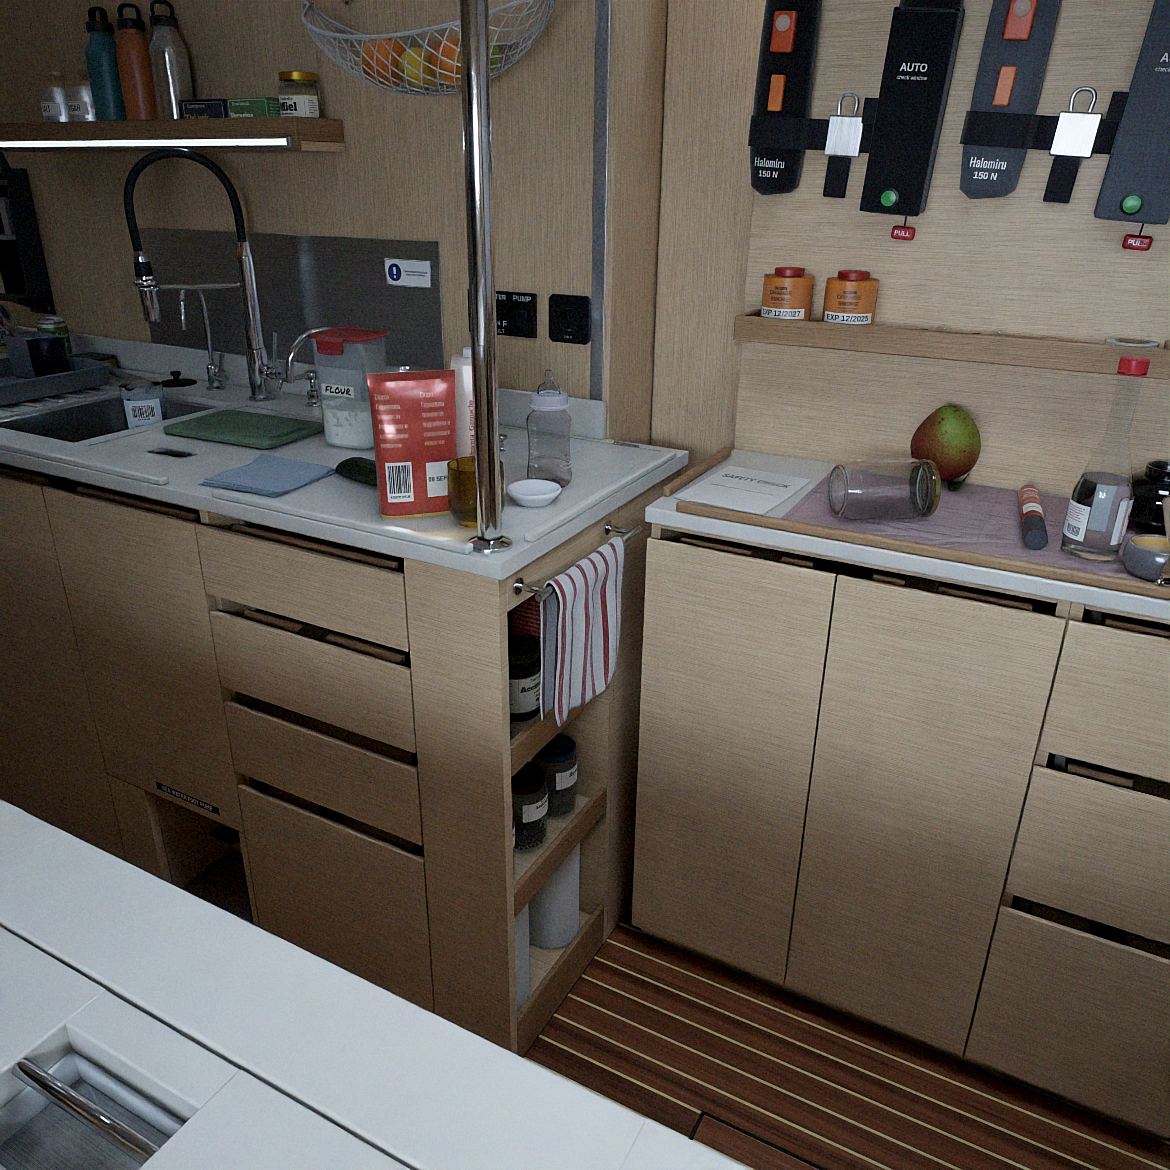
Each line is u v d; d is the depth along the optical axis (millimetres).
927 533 1350
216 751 1652
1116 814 1272
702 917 1696
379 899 1570
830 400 1647
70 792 1968
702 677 1518
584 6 1495
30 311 2439
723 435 1828
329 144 1763
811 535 1336
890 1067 1578
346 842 1559
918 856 1440
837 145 1487
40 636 1807
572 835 1585
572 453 1651
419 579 1273
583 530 1393
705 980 1745
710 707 1530
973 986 1473
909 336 1450
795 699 1449
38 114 2174
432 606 1278
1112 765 1252
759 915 1631
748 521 1374
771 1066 1577
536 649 1432
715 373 1792
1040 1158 1434
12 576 1781
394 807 1467
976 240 1453
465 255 1756
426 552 1235
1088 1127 1481
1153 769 1228
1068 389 1463
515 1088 504
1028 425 1508
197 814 1954
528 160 1630
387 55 1499
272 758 1578
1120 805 1265
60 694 1847
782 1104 1513
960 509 1449
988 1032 1488
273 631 1461
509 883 1410
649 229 1722
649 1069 1570
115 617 1660
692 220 1713
